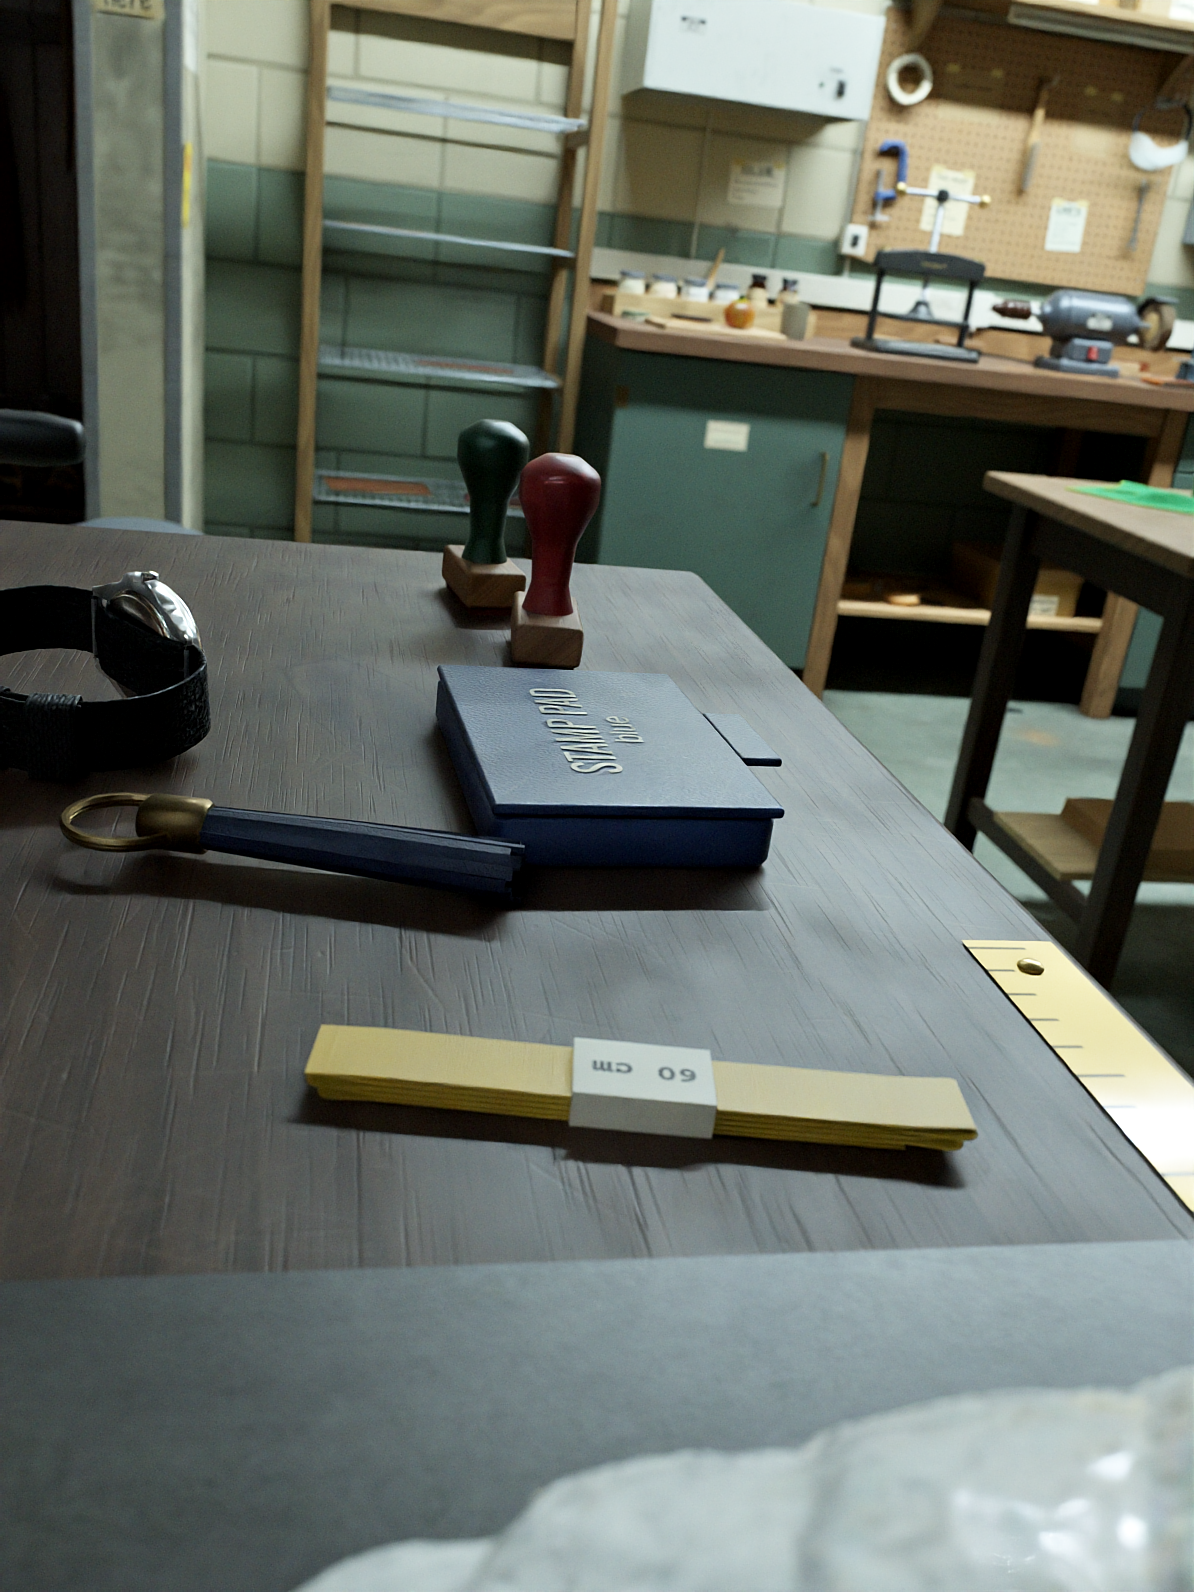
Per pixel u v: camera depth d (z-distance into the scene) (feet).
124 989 0.826
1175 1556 0.290
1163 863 7.513
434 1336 0.585
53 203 11.023
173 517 10.225
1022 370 11.005
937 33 11.666
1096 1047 0.894
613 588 1.928
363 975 0.874
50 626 1.274
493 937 0.941
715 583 11.258
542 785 1.063
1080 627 12.268
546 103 11.401
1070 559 7.391
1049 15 11.349
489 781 1.057
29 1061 0.748
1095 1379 0.607
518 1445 0.538
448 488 12.470
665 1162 0.732
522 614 1.523
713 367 10.581
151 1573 0.470
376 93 9.977
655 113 11.580
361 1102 0.749
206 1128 0.713
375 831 0.980
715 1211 0.699
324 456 12.165
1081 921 7.056
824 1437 0.382
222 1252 0.631
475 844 0.981
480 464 1.670
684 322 10.768
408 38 11.034
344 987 0.858
